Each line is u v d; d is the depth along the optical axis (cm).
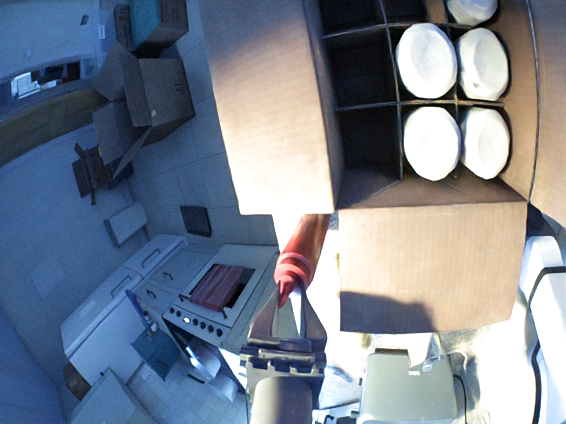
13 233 72.2
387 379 38.4
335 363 57.3
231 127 21.1
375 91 26.2
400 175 21.7
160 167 188.6
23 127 60.1
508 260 12.1
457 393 40.1
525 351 15.6
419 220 16.7
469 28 11.3
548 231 10.2
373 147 29.7
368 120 28.4
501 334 25.8
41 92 126.3
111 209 210.0
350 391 62.7
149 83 104.4
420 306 17.1
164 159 181.4
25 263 85.4
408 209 17.1
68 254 144.9
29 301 83.2
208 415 102.9
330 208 19.8
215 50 18.0
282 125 18.6
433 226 16.1
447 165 16.8
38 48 67.9
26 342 65.8
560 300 5.3
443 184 18.7
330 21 24.2
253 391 16.5
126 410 74.3
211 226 189.4
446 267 15.7
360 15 22.2
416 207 16.7
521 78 8.3
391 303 18.4
